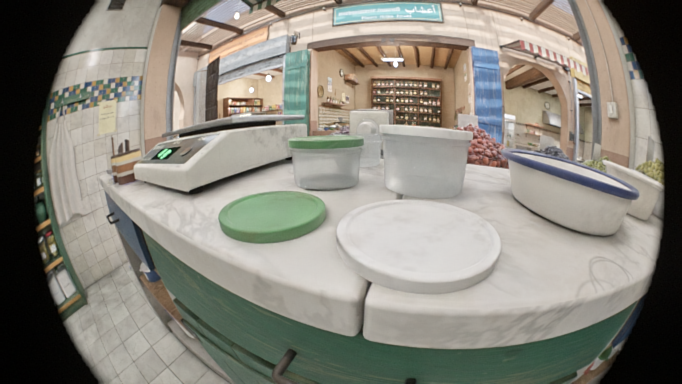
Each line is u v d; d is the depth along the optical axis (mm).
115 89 878
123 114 1062
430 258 115
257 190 264
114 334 447
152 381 355
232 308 171
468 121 686
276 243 146
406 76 6132
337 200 231
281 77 7194
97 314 461
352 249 124
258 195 219
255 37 3850
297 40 3641
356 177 325
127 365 326
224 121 285
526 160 166
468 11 2484
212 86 412
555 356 78
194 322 263
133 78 1046
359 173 350
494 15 2313
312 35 3534
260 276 117
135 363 383
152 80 1207
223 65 4167
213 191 260
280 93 7382
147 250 299
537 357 85
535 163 153
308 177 326
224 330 207
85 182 726
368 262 111
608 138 450
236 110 6517
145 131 1291
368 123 459
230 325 191
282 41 3585
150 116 1310
